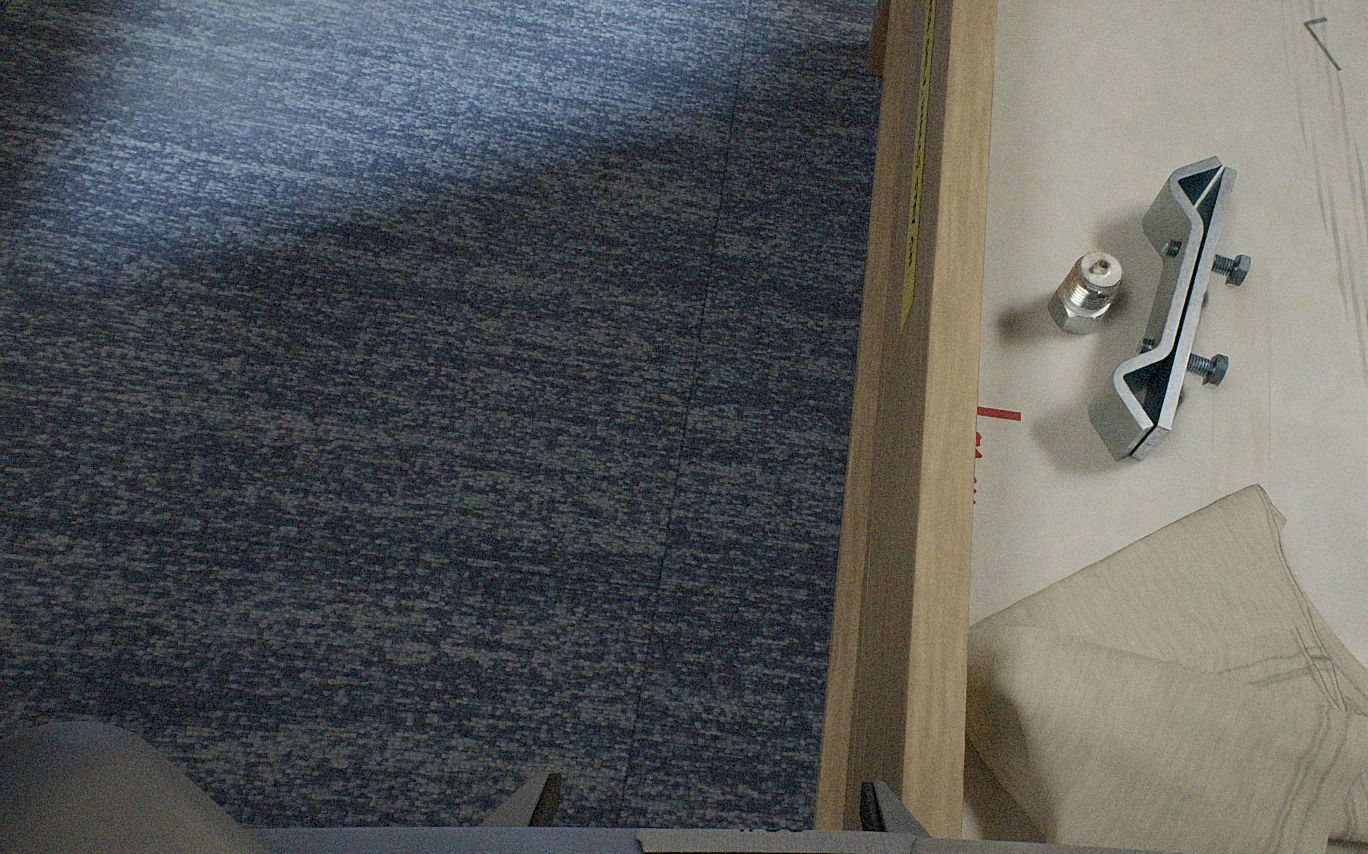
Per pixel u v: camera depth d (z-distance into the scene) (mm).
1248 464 509
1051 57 589
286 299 1050
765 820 924
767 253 1140
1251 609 475
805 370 1093
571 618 968
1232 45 608
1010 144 564
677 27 1238
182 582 941
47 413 983
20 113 1088
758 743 947
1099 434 504
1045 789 416
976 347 403
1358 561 497
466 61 1181
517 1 1221
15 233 1042
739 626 984
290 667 925
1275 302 546
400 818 892
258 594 944
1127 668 436
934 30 507
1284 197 572
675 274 1116
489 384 1043
